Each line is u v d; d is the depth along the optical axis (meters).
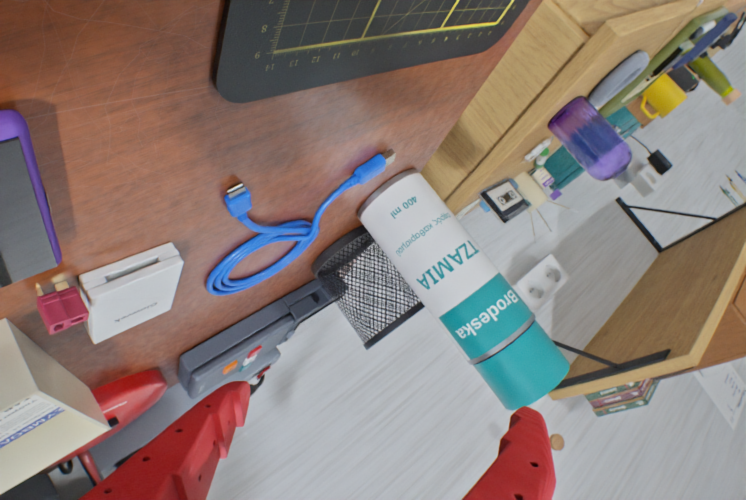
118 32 0.100
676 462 0.800
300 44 0.143
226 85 0.137
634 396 0.677
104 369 0.293
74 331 0.216
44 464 0.269
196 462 0.088
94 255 0.172
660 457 0.794
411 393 0.702
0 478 0.254
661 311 0.725
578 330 0.870
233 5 0.112
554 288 0.849
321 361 0.680
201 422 0.096
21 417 0.235
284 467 0.595
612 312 0.923
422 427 0.682
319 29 0.142
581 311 0.896
